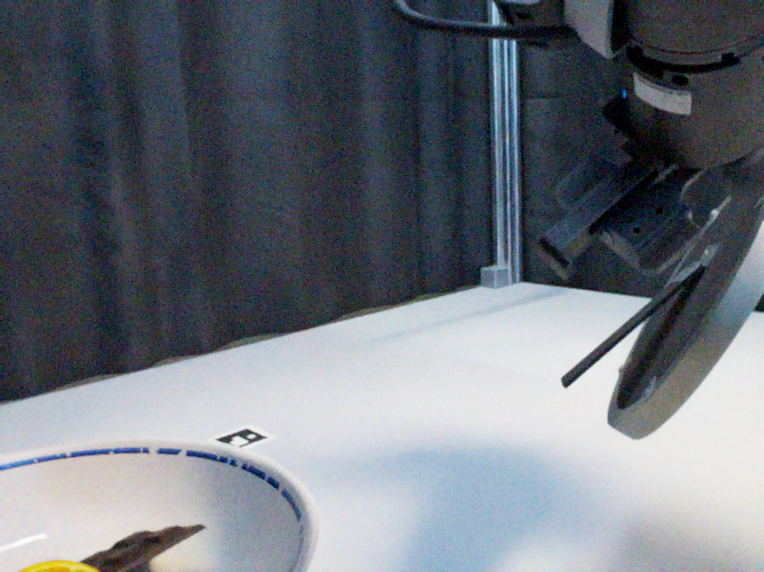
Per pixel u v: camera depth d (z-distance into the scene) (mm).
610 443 651
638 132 290
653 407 394
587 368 446
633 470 596
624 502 544
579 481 582
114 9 879
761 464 593
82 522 498
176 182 963
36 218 850
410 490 581
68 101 868
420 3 1248
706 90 245
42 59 842
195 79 965
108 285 914
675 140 274
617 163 1234
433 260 1333
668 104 257
